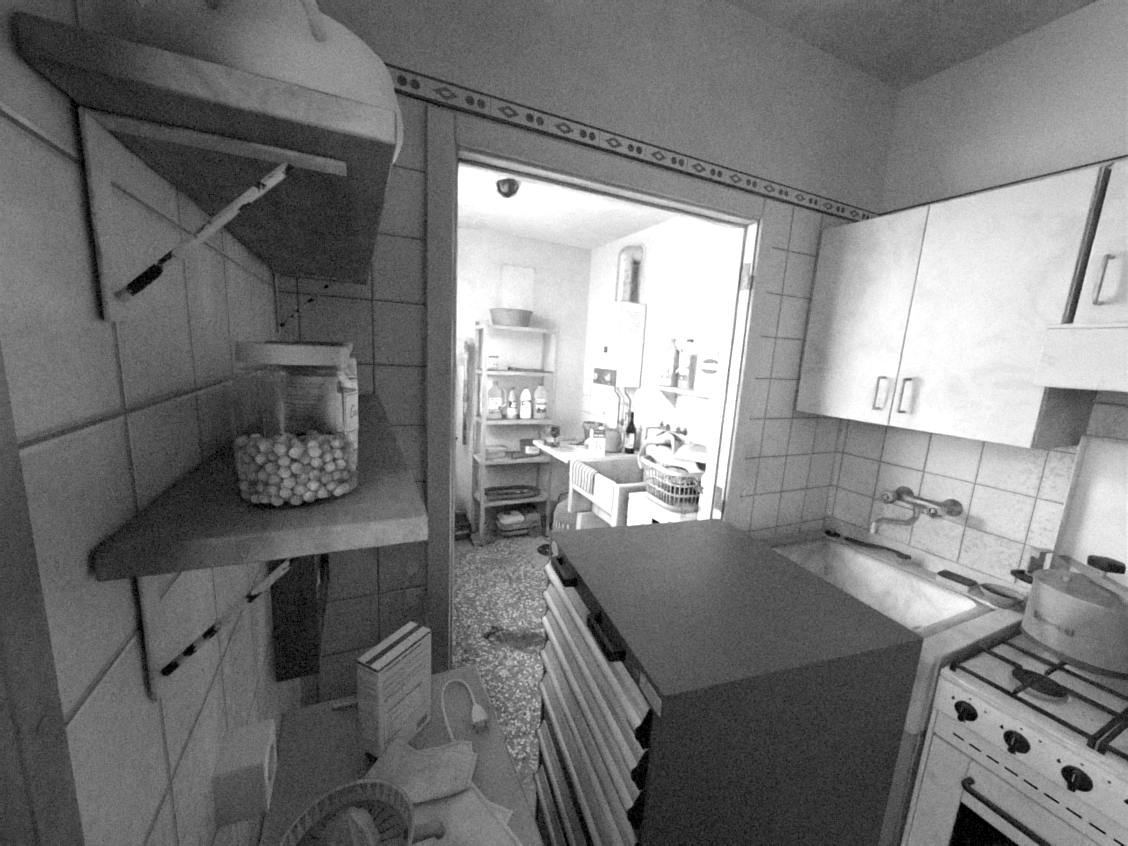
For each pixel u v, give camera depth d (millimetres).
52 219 233
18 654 185
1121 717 933
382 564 1157
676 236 2799
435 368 1110
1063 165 1272
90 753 252
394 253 1036
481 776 729
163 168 343
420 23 974
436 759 745
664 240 2908
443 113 1014
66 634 235
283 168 302
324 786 698
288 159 304
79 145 258
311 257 692
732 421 1593
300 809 662
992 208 1166
